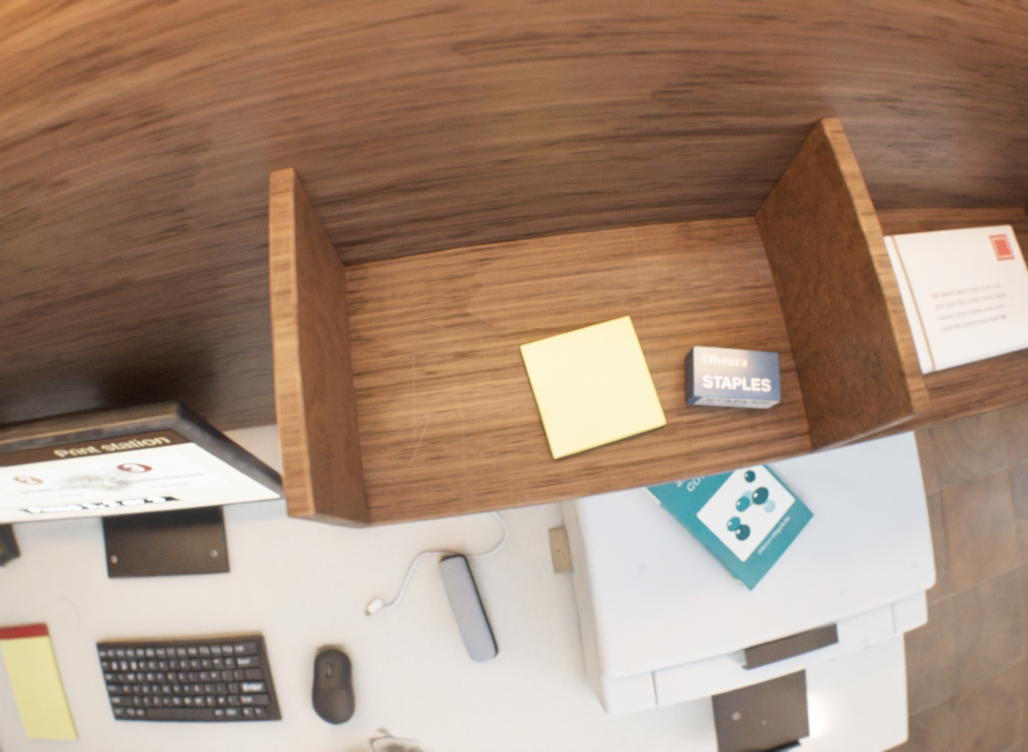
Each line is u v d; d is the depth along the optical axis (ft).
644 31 0.911
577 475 1.460
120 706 2.682
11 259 1.154
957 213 1.639
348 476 1.291
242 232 1.321
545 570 2.936
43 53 0.669
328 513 1.082
